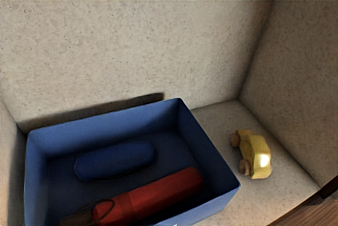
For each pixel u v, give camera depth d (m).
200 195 0.373
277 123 0.486
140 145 0.400
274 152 0.466
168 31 0.367
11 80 0.304
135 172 0.397
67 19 0.283
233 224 0.341
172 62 0.418
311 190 0.397
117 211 0.293
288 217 0.466
